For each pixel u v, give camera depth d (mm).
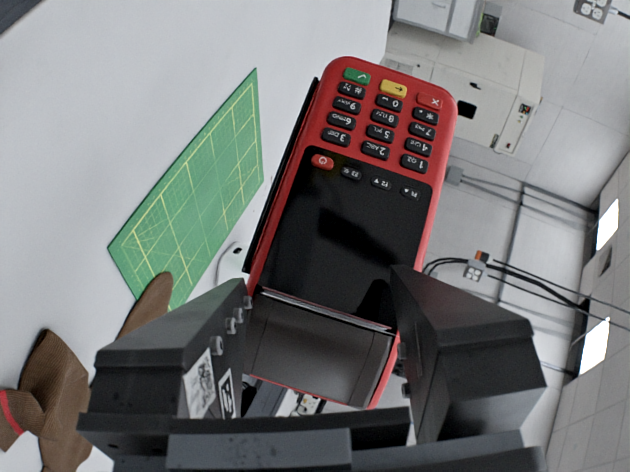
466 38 4639
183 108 476
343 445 97
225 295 174
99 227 412
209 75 499
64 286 388
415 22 4744
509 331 114
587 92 5411
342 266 221
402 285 173
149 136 437
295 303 199
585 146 6075
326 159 232
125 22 342
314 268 220
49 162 323
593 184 6520
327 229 225
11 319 331
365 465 98
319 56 812
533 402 110
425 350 133
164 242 534
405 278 177
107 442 106
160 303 561
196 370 125
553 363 5615
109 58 342
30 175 308
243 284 205
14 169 291
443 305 137
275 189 236
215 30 473
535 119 6140
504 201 6943
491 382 107
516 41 5345
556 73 5427
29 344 360
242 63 559
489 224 6717
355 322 205
